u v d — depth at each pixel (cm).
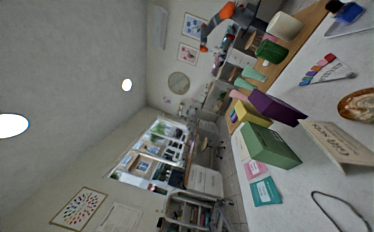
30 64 86.8
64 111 126.8
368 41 16.2
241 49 215.7
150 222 136.9
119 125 253.3
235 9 120.9
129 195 153.6
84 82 139.1
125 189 157.9
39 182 122.3
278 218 20.9
